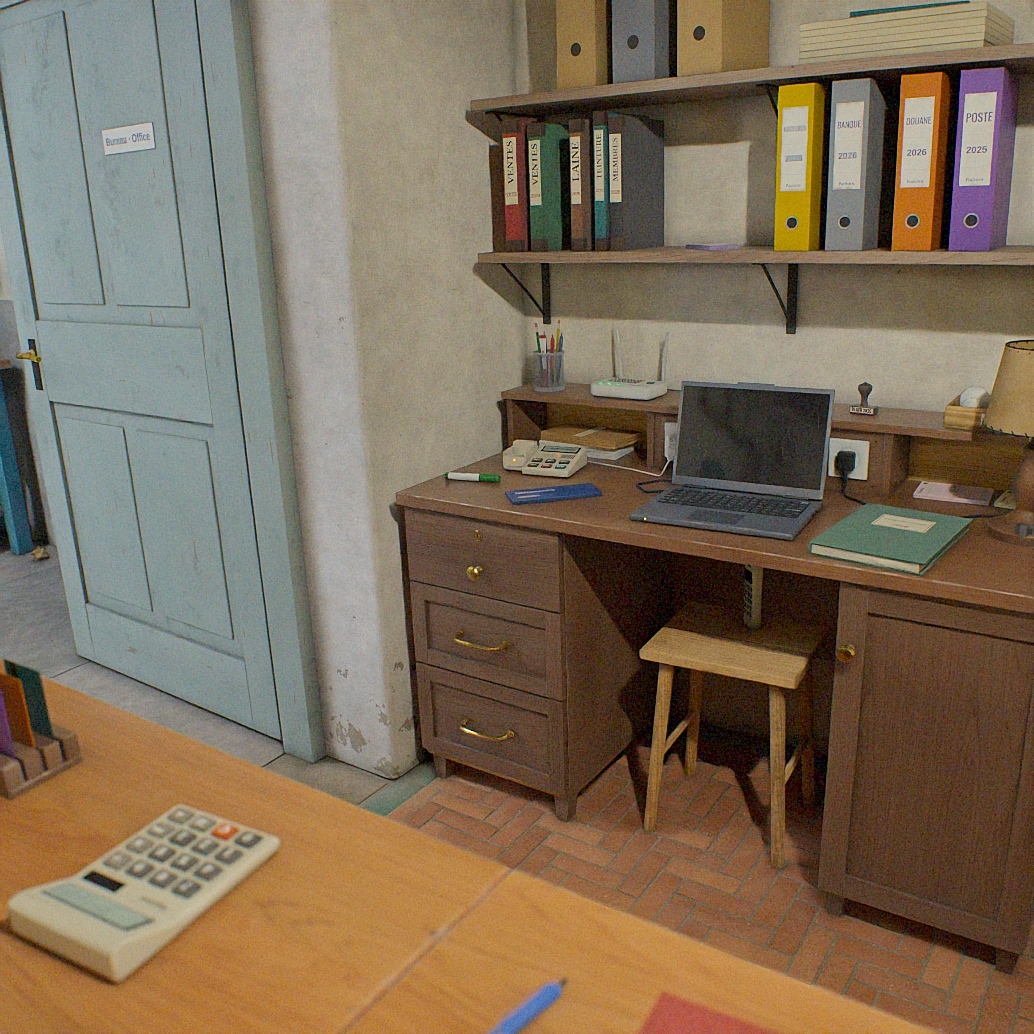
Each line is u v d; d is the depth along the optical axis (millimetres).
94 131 2458
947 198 1883
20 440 4346
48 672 3151
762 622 2206
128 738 894
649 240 2297
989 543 1768
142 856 703
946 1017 1679
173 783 819
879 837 1816
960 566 1665
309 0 1971
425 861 709
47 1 2447
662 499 2050
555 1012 569
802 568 1735
